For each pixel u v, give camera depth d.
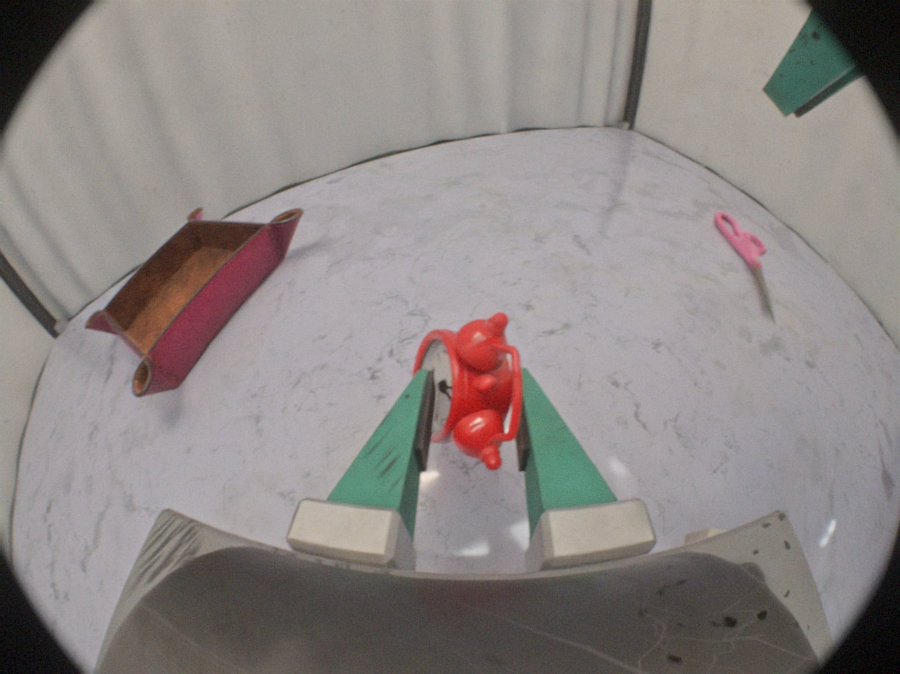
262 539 0.124
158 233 0.293
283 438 0.159
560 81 0.398
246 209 0.344
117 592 0.084
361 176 0.358
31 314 0.188
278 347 0.198
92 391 0.180
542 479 0.063
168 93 0.189
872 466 0.087
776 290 0.211
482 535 0.127
